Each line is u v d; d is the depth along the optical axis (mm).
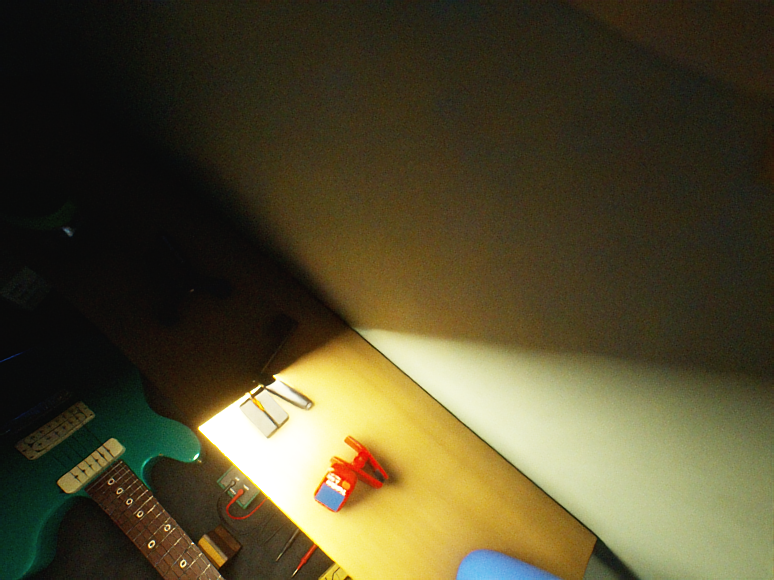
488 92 187
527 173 202
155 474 806
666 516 326
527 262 241
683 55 137
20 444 743
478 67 182
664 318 206
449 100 203
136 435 770
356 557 385
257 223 466
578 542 427
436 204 257
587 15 145
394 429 446
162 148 503
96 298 451
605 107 160
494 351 326
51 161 521
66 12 417
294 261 471
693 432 246
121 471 728
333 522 395
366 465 424
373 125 247
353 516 401
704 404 227
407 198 271
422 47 193
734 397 212
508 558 350
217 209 520
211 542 697
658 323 210
